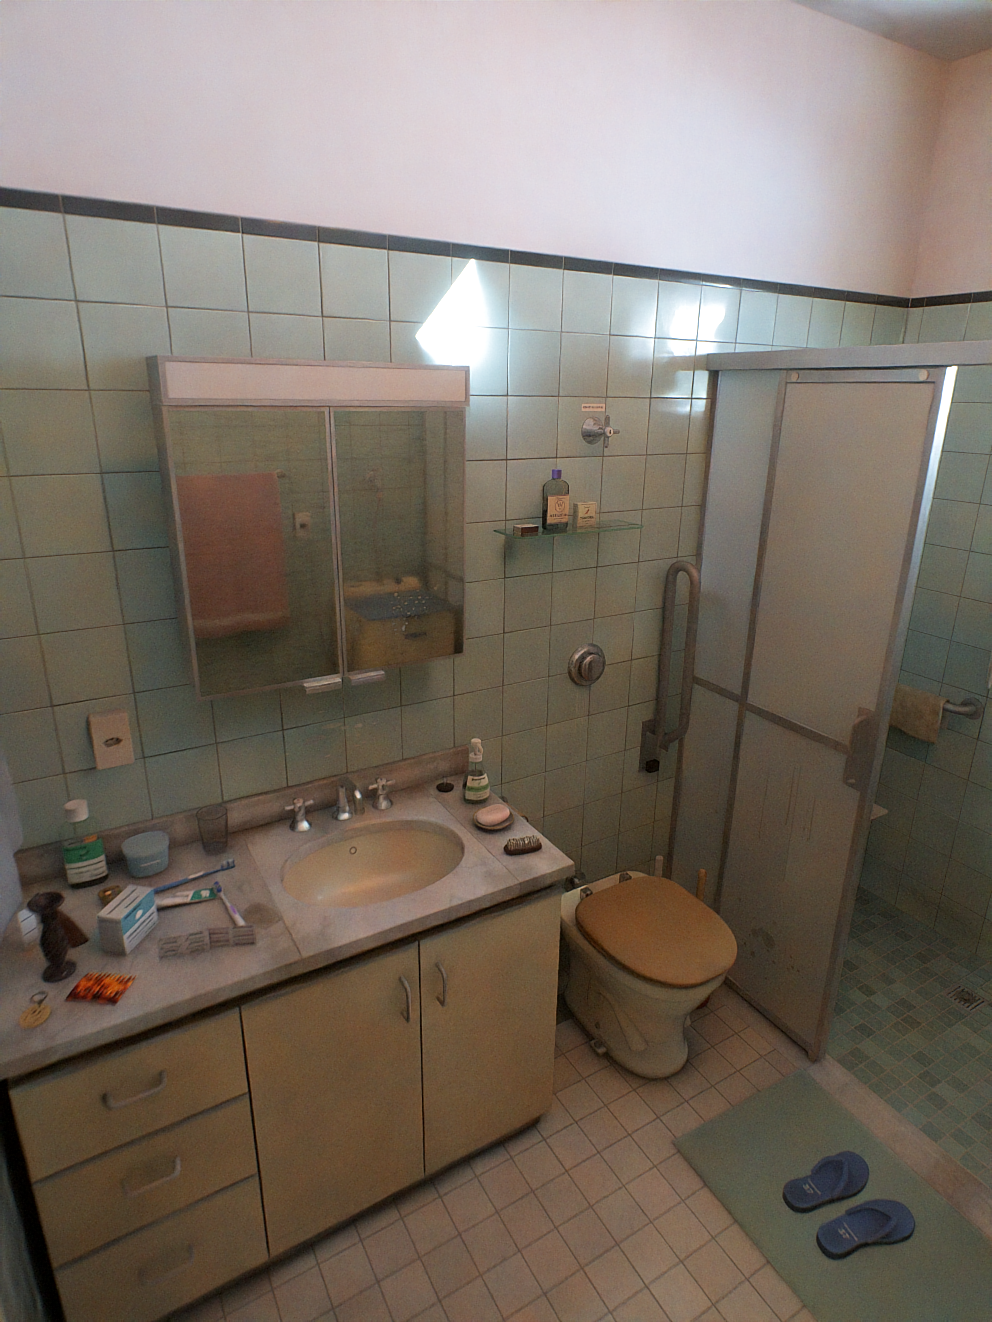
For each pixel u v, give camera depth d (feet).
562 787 7.714
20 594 4.834
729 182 6.729
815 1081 7.117
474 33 5.304
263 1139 5.008
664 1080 7.129
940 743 8.782
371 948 5.102
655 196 6.392
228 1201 5.005
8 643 4.877
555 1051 7.424
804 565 6.601
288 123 4.886
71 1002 4.286
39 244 4.394
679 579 7.730
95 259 4.547
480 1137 6.114
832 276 7.676
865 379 5.852
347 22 4.895
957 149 7.725
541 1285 5.475
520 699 7.122
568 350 6.345
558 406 6.452
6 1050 3.970
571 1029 7.684
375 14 4.963
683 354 6.961
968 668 8.381
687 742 8.319
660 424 7.052
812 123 7.011
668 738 7.853
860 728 6.343
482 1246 5.719
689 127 6.372
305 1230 5.427
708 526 7.582
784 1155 6.427
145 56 4.425
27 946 4.668
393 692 6.411
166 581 5.255
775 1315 5.319
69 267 4.495
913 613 8.825
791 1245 5.742
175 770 5.655
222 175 4.783
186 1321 5.231
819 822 6.876
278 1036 4.838
